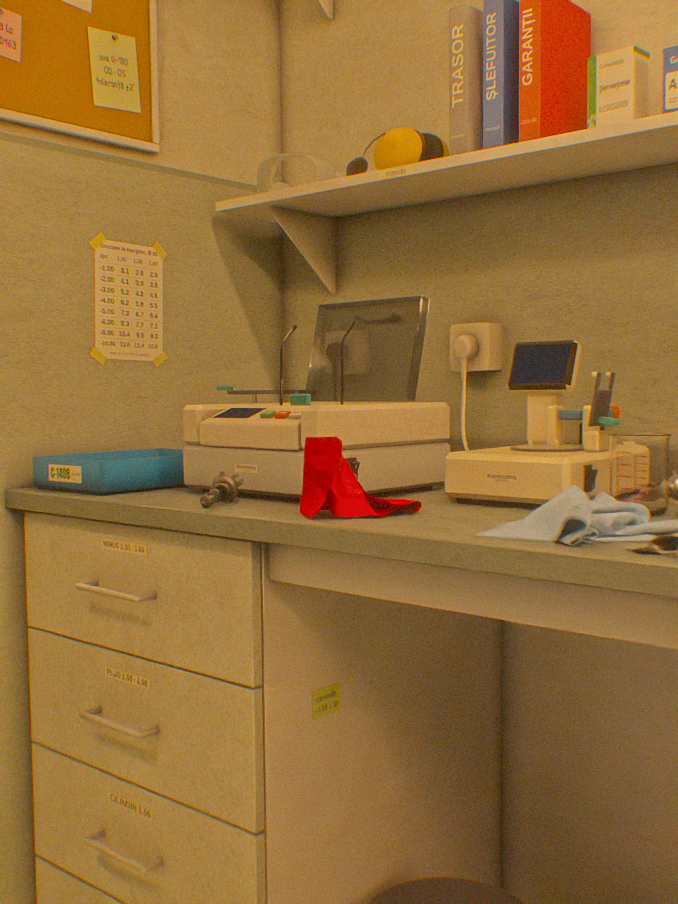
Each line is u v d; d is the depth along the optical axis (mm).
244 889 1296
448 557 1020
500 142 1486
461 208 1763
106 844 1500
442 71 1772
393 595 1138
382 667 1465
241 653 1272
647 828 1567
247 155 1974
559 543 987
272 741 1291
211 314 1918
